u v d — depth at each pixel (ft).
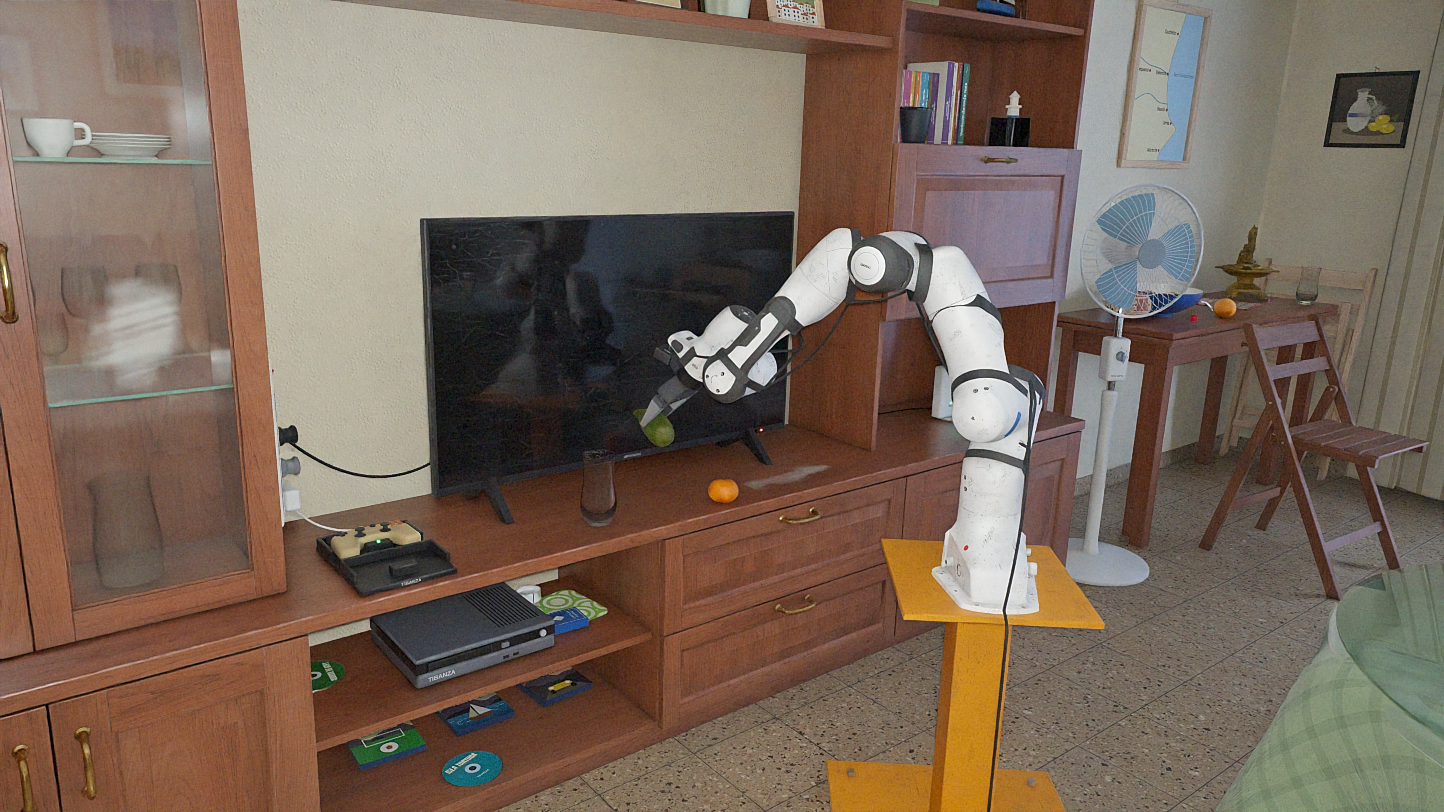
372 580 5.880
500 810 6.818
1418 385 13.667
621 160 8.034
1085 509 12.954
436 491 6.823
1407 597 4.848
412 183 7.027
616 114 7.919
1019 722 8.070
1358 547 12.009
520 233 6.807
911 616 5.647
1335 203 14.349
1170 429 14.777
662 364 7.789
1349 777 4.096
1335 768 4.141
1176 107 12.989
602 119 7.851
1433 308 13.410
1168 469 14.733
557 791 7.031
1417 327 13.404
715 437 8.291
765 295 8.305
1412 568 11.449
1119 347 10.553
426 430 7.477
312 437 6.964
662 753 7.499
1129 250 10.660
